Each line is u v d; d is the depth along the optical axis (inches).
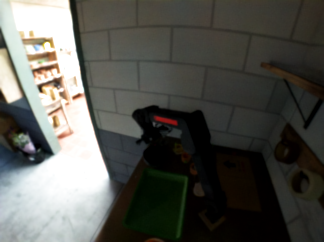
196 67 28.87
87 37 31.81
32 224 42.10
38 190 55.08
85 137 92.67
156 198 23.77
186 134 16.32
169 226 19.43
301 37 19.14
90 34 31.18
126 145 48.37
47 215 46.21
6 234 37.06
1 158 68.56
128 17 26.83
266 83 25.58
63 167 68.93
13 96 49.77
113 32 29.52
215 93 30.48
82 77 38.53
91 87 40.04
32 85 55.97
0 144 79.30
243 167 28.87
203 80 29.92
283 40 20.58
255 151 34.69
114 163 57.05
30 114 62.40
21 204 47.88
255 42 22.51
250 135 32.83
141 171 29.20
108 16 27.67
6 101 48.61
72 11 28.51
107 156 55.93
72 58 141.61
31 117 63.63
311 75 9.86
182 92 32.85
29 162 68.85
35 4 86.72
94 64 35.53
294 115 22.63
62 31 119.19
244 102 29.29
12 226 39.83
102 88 39.03
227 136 35.10
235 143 35.41
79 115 118.31
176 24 25.28
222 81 28.61
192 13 23.32
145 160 28.63
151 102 36.72
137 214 21.01
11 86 48.14
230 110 31.39
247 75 26.19
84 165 71.73
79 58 35.38
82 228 44.33
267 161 29.87
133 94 37.04
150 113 21.94
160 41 28.06
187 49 27.41
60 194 55.25
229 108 31.23
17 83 50.40
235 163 30.05
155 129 29.55
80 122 108.59
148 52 30.08
